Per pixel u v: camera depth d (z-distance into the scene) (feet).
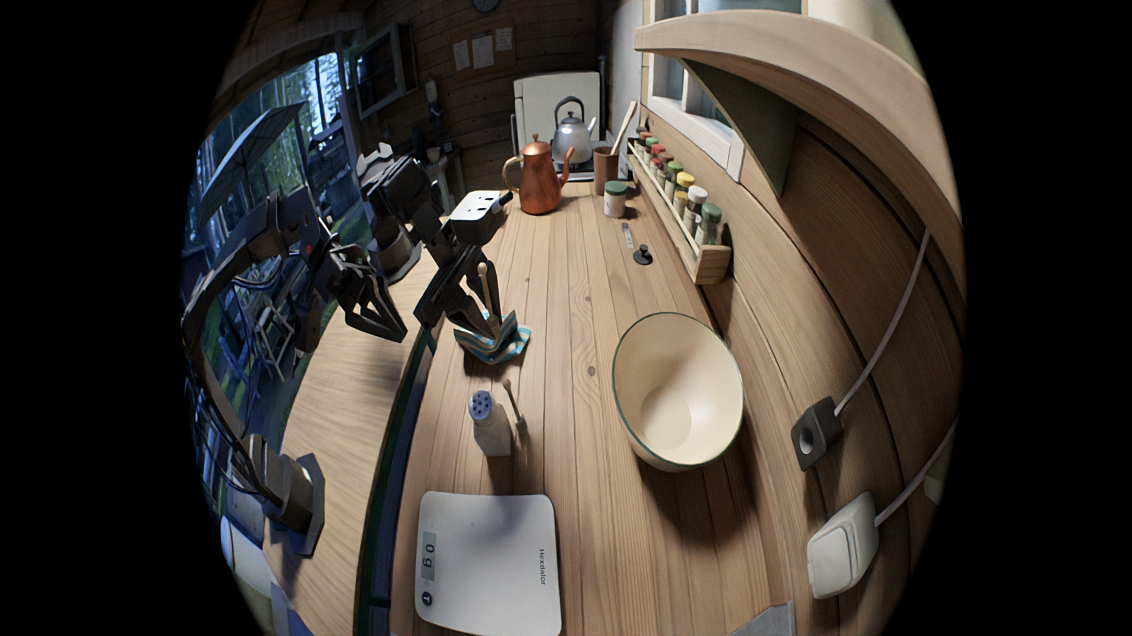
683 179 1.576
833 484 0.480
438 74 4.977
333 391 1.421
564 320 1.791
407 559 0.838
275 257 4.983
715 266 1.347
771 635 0.479
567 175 2.749
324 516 0.826
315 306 0.668
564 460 1.219
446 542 0.891
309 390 1.388
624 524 1.013
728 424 1.024
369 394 1.444
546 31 4.762
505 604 0.753
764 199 0.957
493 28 4.525
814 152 0.574
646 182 2.237
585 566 0.906
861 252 0.417
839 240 0.522
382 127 5.389
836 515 0.391
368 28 3.469
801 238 0.738
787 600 0.502
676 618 0.707
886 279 0.305
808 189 0.653
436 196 0.914
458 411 1.381
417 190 0.848
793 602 0.480
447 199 5.761
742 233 1.183
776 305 0.940
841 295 0.534
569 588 0.847
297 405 1.269
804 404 0.728
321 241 0.631
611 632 0.712
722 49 0.268
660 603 0.766
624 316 1.793
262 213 0.359
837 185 0.489
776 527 0.747
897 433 0.206
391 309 0.914
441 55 4.694
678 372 1.400
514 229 2.568
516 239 2.455
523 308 1.875
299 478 0.771
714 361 1.247
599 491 1.117
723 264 1.340
